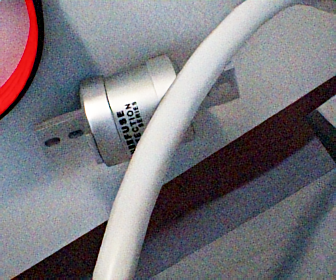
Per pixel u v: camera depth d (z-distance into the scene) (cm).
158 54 18.9
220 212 30.3
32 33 16.1
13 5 16.8
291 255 17.9
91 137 17.0
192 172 33.5
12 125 19.4
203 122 21.0
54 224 22.7
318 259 17.3
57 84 18.8
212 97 18.3
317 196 19.0
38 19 15.9
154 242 31.7
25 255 23.5
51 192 21.6
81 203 22.3
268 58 19.8
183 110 10.2
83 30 17.8
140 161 9.8
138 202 9.5
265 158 30.9
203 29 18.6
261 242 19.2
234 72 17.9
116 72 19.0
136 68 17.9
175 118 10.1
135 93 17.0
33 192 21.4
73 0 17.1
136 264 9.3
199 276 19.7
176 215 32.0
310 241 17.8
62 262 35.0
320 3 14.3
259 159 31.1
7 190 21.1
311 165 28.8
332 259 17.0
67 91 19.0
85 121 17.5
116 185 22.1
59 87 18.9
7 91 17.7
